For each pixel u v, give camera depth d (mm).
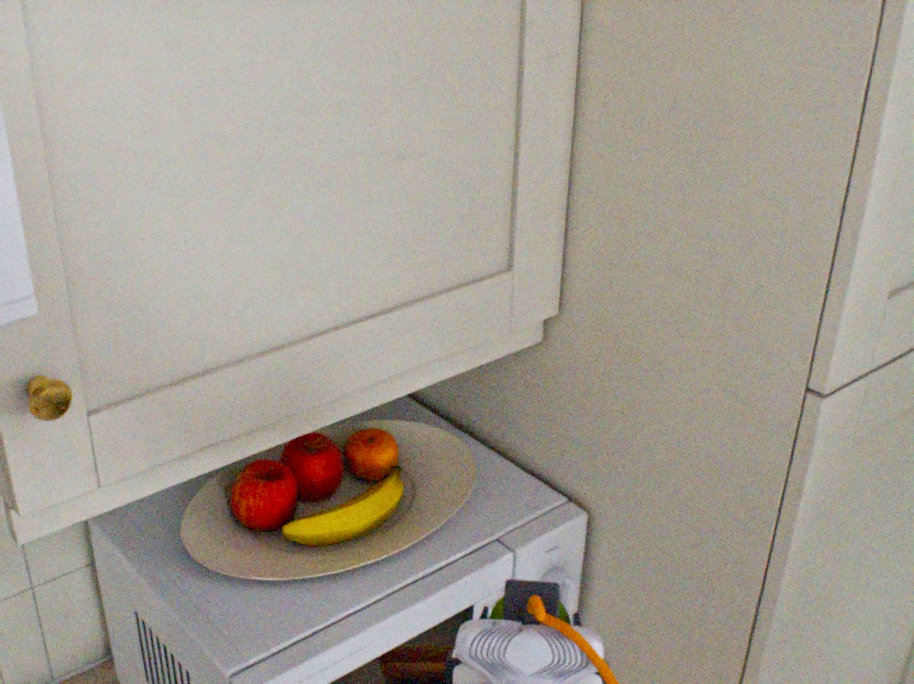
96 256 841
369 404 1098
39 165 775
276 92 875
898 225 898
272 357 974
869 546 1167
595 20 1015
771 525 1033
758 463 1023
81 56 769
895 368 1006
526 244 1108
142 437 926
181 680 1146
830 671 1254
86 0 754
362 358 1039
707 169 965
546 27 1004
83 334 862
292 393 1005
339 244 976
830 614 1179
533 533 1204
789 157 894
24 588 1292
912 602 1329
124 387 904
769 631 1080
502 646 684
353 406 1086
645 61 983
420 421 1401
